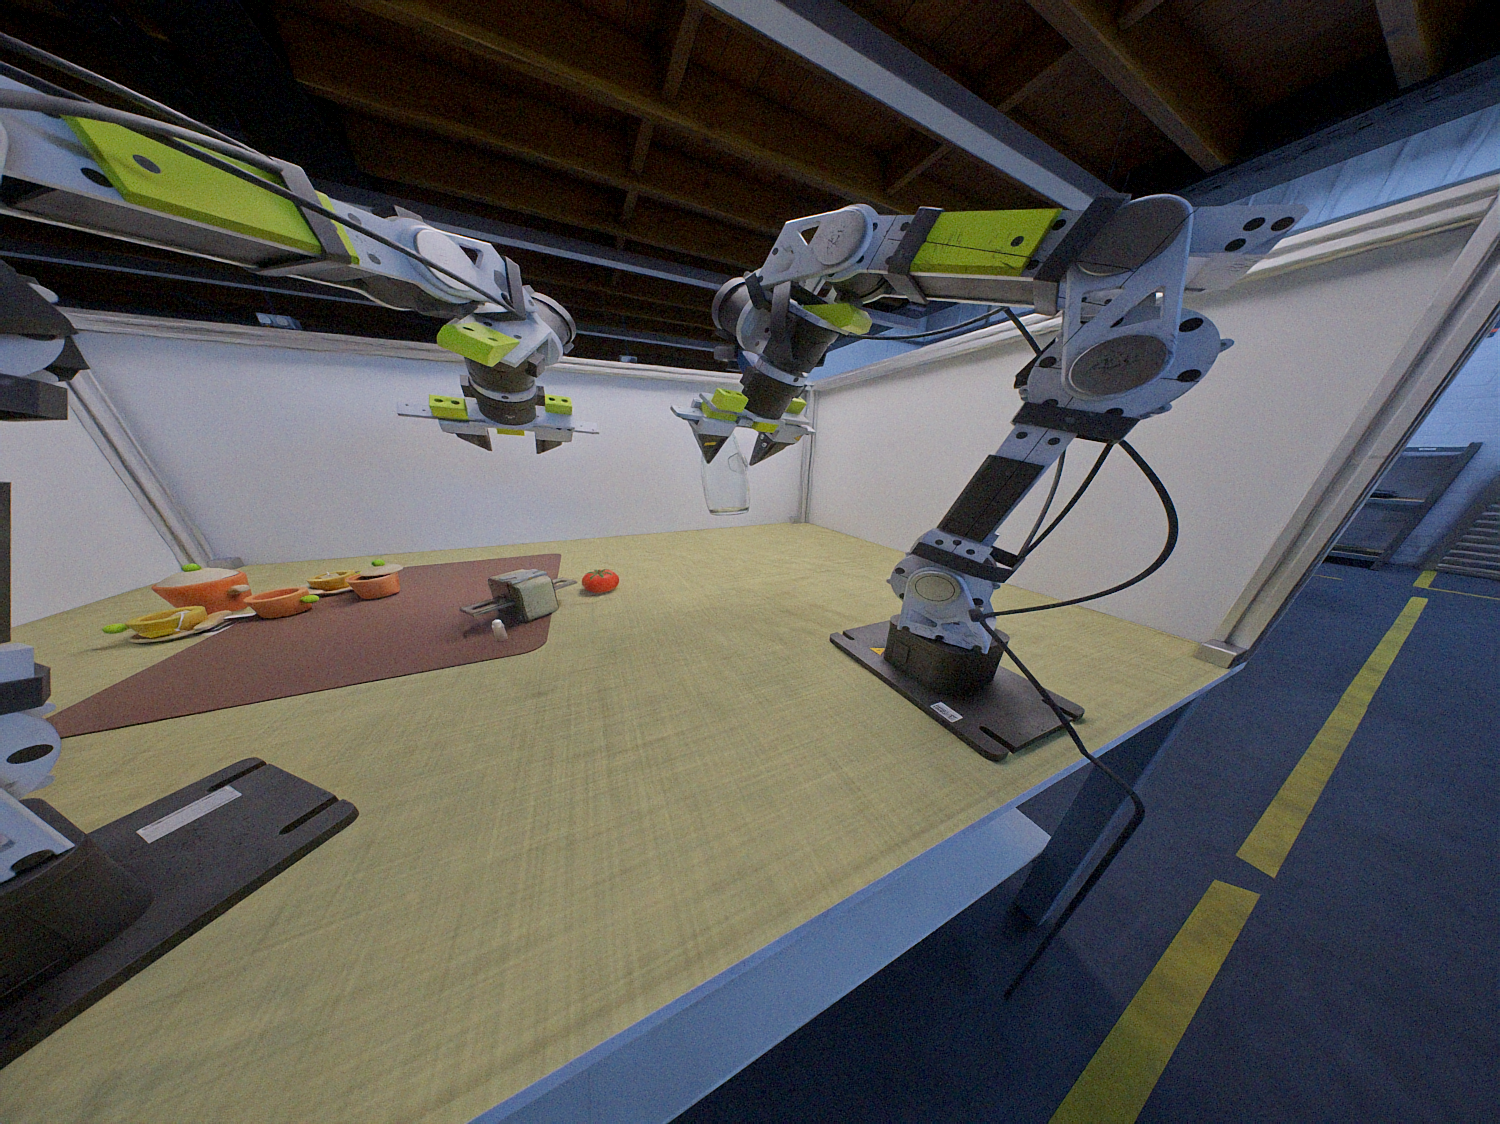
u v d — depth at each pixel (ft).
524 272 7.283
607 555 2.670
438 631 1.515
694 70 3.793
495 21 3.133
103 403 1.883
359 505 2.495
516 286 1.029
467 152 4.863
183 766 0.868
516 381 1.167
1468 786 3.117
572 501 3.030
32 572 1.616
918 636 1.129
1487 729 3.774
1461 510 8.766
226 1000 0.500
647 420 3.026
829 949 1.626
